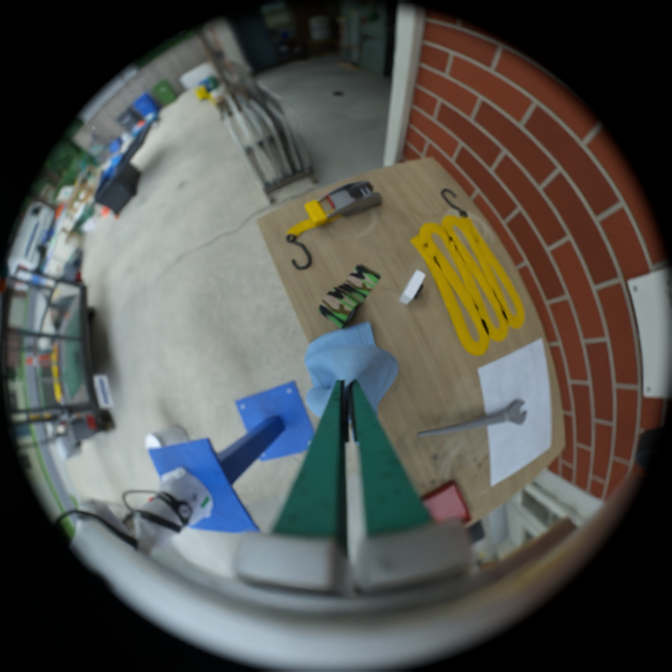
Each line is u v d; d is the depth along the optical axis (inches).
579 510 7.35
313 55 71.06
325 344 13.55
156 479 49.63
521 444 12.61
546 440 12.23
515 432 12.82
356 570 41.44
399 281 14.77
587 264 6.81
